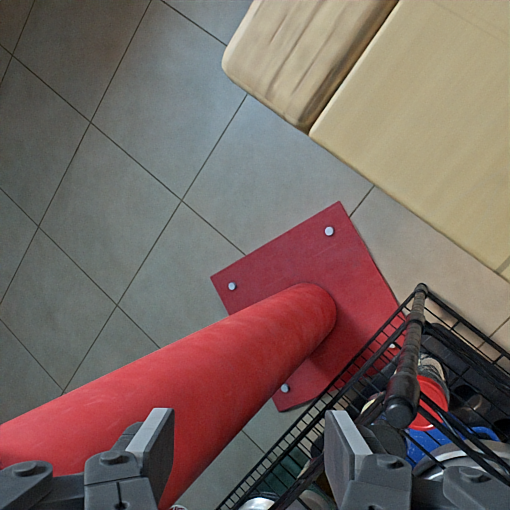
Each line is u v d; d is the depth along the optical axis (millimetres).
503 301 826
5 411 1445
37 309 1336
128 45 1109
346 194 925
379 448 126
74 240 1248
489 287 833
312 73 57
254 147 998
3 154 1330
